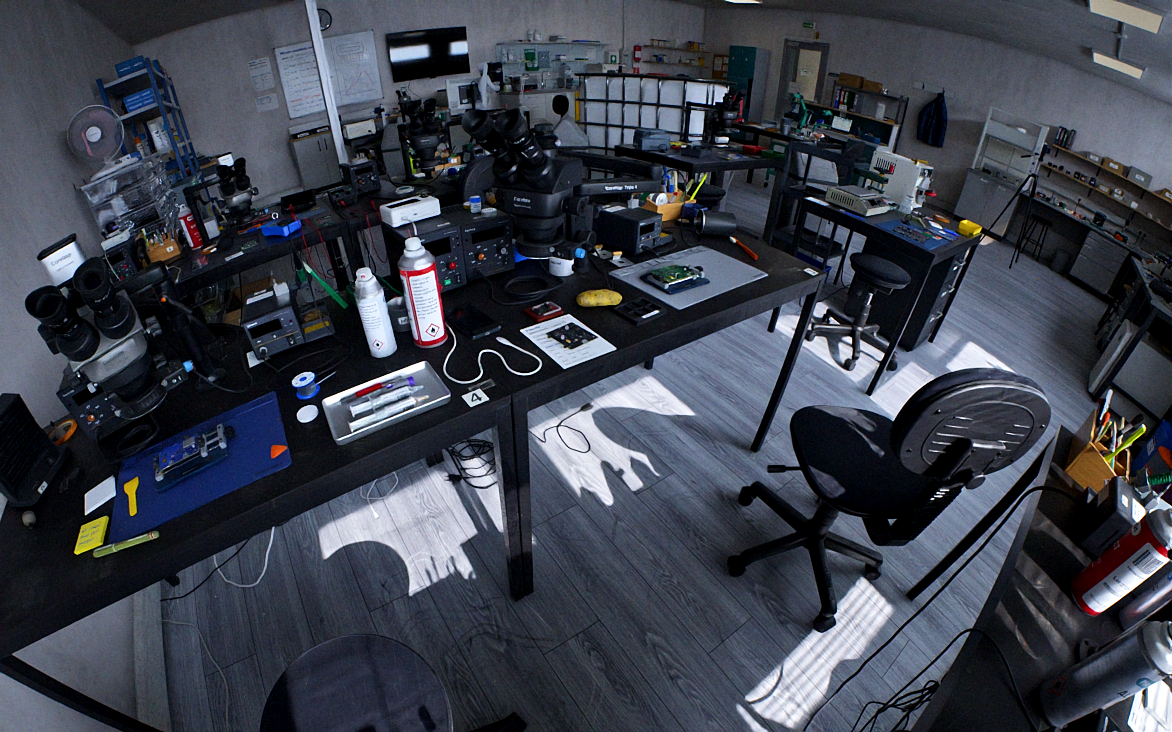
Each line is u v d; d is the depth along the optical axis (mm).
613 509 1505
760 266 1112
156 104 2321
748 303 974
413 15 4727
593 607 1271
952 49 3326
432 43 5050
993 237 3887
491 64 5465
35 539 628
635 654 1161
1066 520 465
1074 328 2306
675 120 2961
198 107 4260
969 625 1022
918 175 1562
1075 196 2850
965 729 326
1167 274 1415
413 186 1957
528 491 983
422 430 731
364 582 1384
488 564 1400
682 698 1062
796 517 1263
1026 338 2165
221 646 1243
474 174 1584
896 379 1883
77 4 1720
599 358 833
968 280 2820
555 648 1197
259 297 947
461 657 1200
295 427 767
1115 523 360
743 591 1248
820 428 1038
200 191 2543
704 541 1383
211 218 1819
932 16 2919
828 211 1602
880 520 904
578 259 977
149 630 1199
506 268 1118
